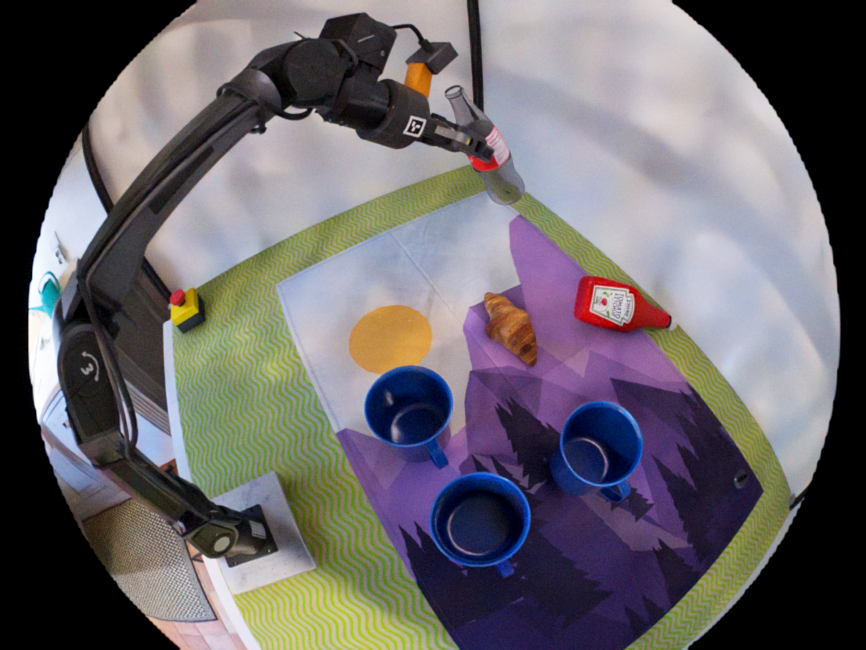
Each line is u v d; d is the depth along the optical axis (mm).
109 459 186
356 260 757
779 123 180
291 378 606
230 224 719
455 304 666
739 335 457
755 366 437
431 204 850
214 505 374
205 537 294
